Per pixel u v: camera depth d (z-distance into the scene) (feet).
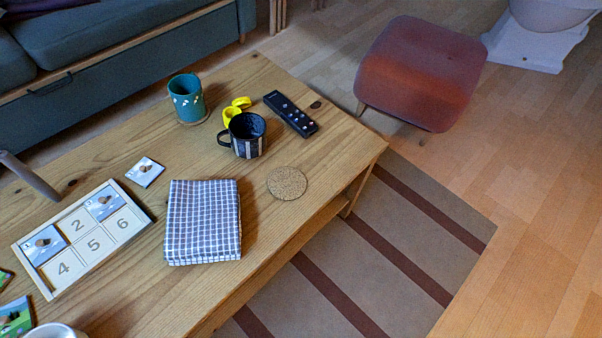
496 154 4.568
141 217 2.175
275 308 3.283
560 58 5.468
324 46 5.792
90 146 2.546
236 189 2.164
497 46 5.584
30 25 3.396
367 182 4.189
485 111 5.044
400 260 3.619
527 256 3.733
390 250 3.680
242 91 2.965
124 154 2.517
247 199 2.342
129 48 4.009
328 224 3.828
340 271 3.521
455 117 3.839
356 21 6.282
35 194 2.293
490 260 3.687
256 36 5.867
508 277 3.586
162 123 2.710
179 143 2.600
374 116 4.879
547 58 5.520
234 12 4.822
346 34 6.026
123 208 2.239
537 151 4.632
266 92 2.972
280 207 2.318
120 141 2.586
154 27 4.069
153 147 2.567
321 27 6.117
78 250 2.063
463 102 3.659
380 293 3.411
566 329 3.308
